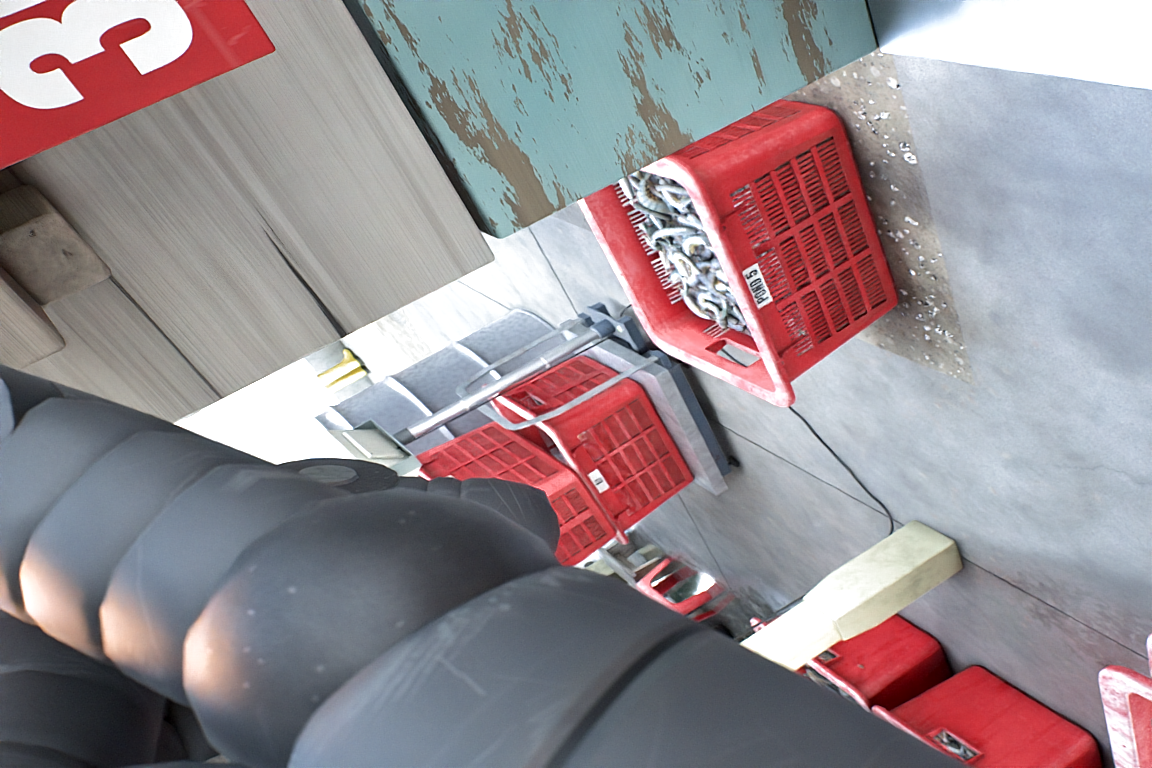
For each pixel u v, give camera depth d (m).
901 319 2.172
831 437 2.837
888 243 2.022
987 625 2.916
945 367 2.172
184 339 0.311
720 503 4.024
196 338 0.312
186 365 0.315
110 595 0.067
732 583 4.730
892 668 3.211
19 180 0.272
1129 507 2.022
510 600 0.059
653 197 1.983
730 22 0.349
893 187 1.886
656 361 3.231
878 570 2.688
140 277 0.297
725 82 0.359
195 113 0.285
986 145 1.643
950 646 3.238
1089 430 1.949
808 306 1.986
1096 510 2.115
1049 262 1.719
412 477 0.124
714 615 5.472
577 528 3.291
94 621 0.069
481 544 0.064
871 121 1.812
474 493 0.120
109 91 0.211
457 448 3.501
